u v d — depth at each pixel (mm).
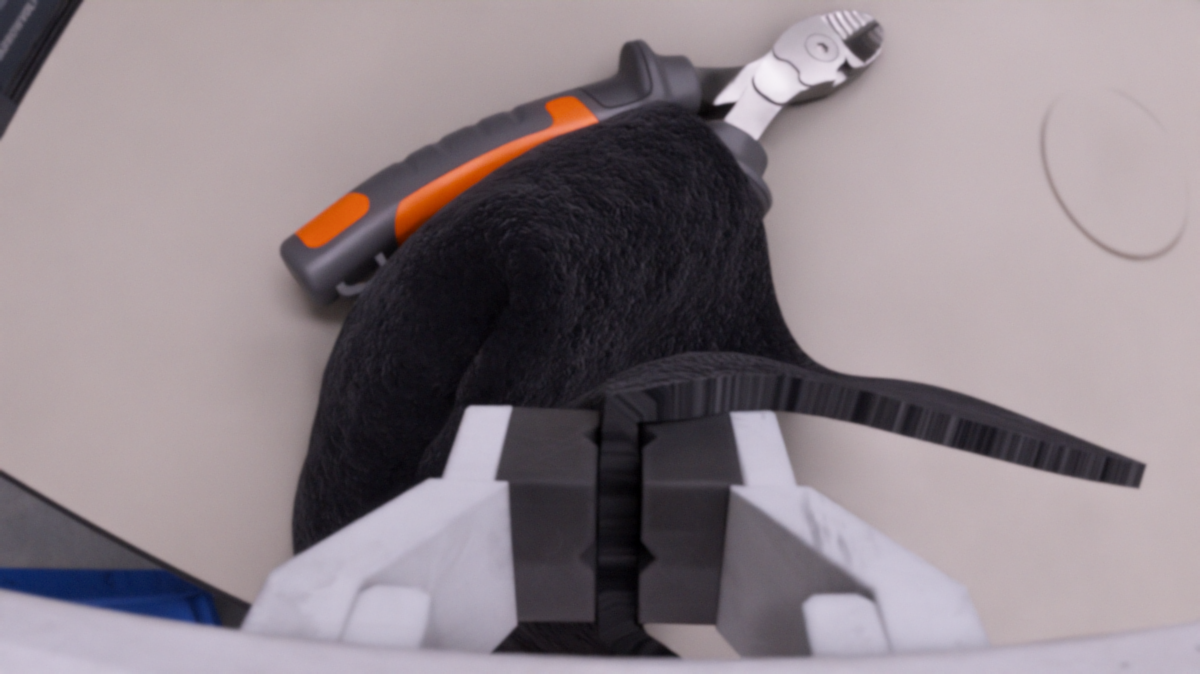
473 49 253
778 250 243
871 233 247
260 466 218
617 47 256
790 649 75
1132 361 243
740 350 224
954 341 240
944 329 241
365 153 242
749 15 263
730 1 264
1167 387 242
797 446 230
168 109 242
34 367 219
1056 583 225
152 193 235
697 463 83
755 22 262
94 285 227
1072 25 274
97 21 249
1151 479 234
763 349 226
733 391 92
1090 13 277
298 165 240
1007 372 239
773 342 227
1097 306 247
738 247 216
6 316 222
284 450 220
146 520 212
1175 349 246
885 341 239
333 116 244
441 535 72
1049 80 267
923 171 253
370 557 67
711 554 83
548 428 89
